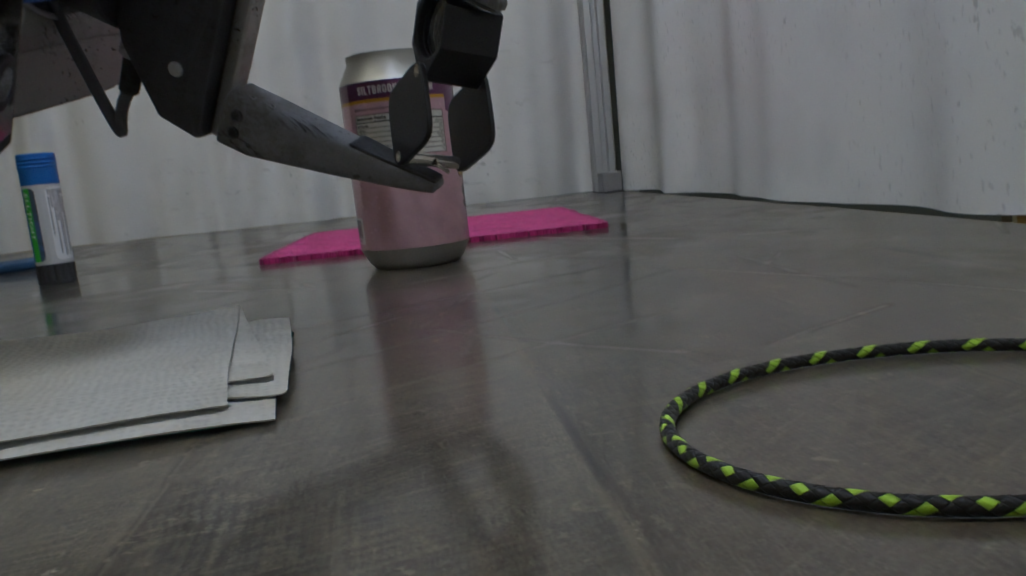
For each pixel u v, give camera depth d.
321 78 1.160
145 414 0.195
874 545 0.111
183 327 0.287
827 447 0.147
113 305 0.451
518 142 1.191
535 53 1.176
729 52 0.787
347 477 0.156
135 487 0.163
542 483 0.143
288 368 0.232
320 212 1.166
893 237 0.403
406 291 0.391
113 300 0.473
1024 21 0.420
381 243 0.478
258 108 0.308
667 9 0.922
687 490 0.135
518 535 0.125
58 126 1.121
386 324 0.310
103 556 0.133
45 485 0.170
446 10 0.278
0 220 1.125
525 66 1.175
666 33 0.929
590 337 0.253
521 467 0.152
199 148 1.137
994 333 0.210
